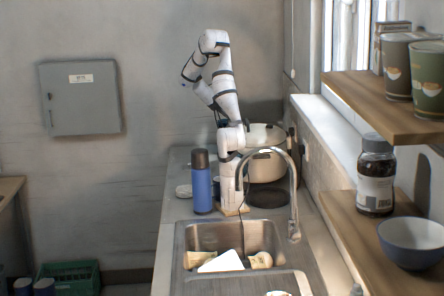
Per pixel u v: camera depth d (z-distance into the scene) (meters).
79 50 2.832
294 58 2.579
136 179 3.081
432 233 0.964
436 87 0.767
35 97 2.898
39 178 3.046
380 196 1.107
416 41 0.847
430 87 0.772
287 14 2.706
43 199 3.089
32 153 2.997
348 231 1.073
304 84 2.366
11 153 2.990
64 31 2.796
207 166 2.120
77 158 3.021
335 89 1.049
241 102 2.971
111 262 3.243
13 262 3.206
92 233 3.174
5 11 2.748
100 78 2.796
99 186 3.082
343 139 1.681
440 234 0.949
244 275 1.753
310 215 2.136
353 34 1.656
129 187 3.094
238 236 2.131
